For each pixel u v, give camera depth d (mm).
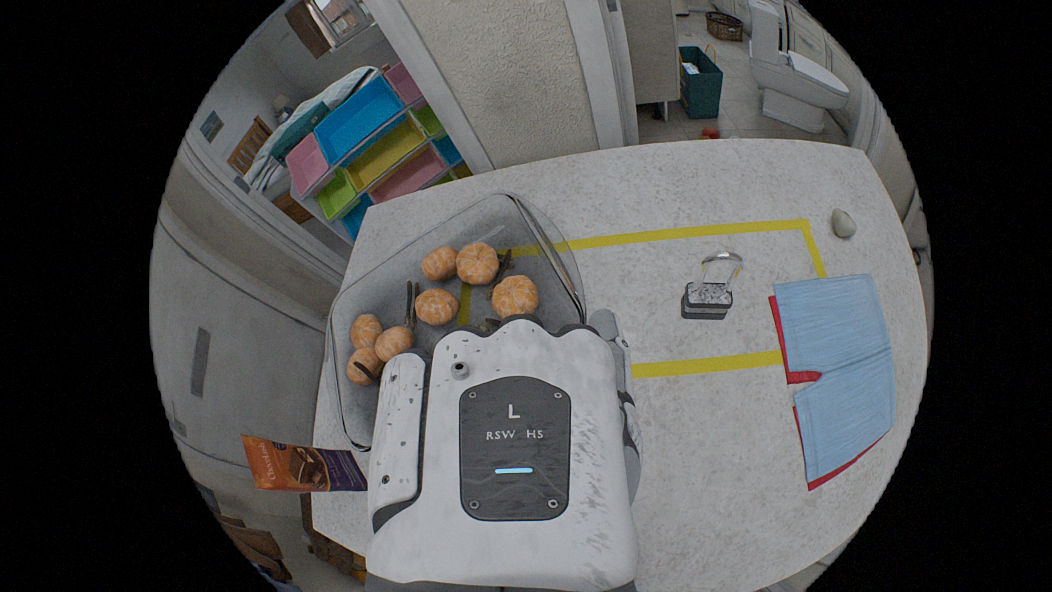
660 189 444
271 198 2069
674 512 275
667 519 273
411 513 55
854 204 334
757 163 415
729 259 248
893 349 237
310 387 1463
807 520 209
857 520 153
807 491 228
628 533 54
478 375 90
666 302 374
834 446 233
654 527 273
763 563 207
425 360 96
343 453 381
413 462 66
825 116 1327
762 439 277
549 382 89
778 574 186
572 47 464
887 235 291
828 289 306
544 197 497
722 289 311
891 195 601
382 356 395
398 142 1393
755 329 328
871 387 236
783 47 1388
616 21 480
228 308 1009
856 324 275
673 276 385
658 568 249
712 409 309
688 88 1384
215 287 934
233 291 1046
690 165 447
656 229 418
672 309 369
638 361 356
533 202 498
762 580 193
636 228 428
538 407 80
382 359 399
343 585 578
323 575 586
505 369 92
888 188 580
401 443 70
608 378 94
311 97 3189
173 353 608
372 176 1388
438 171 1457
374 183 1307
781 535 216
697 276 288
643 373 348
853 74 689
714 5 2178
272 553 400
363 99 1170
